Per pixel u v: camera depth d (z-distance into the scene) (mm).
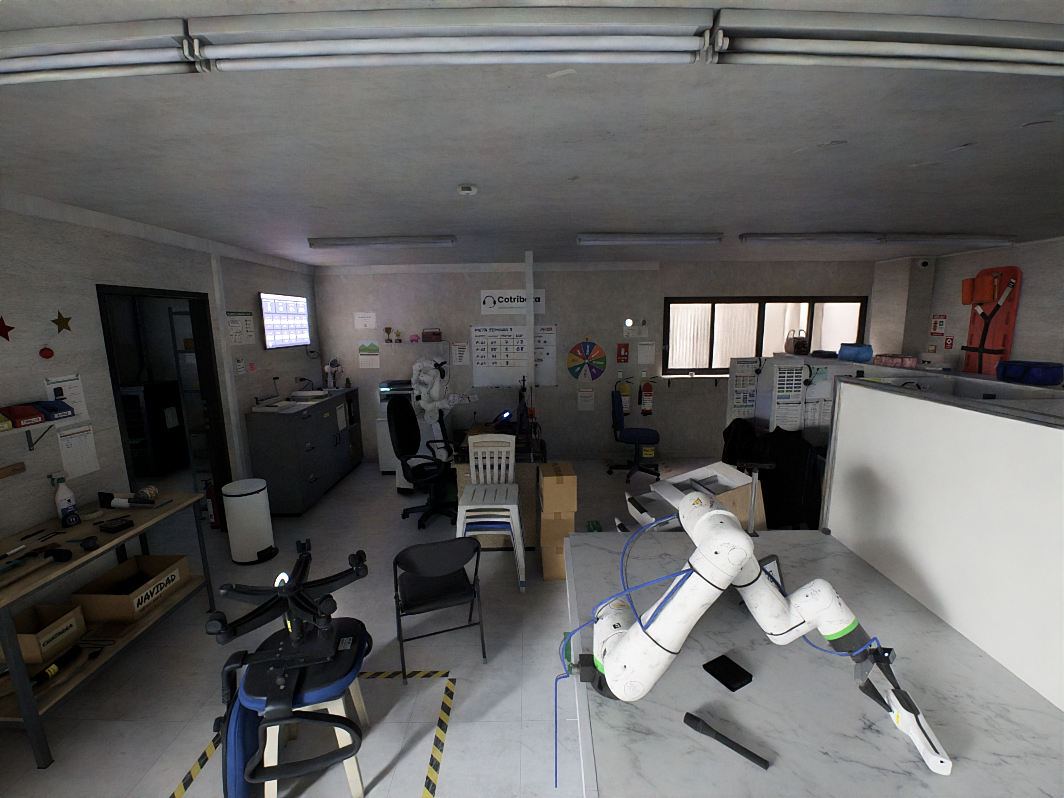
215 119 1562
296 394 4971
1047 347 4011
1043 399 2041
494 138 1807
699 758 1105
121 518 2432
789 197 2716
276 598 1677
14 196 2229
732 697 1288
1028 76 1299
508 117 1620
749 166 2161
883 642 1487
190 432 4176
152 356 5819
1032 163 2051
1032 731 1128
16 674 1736
